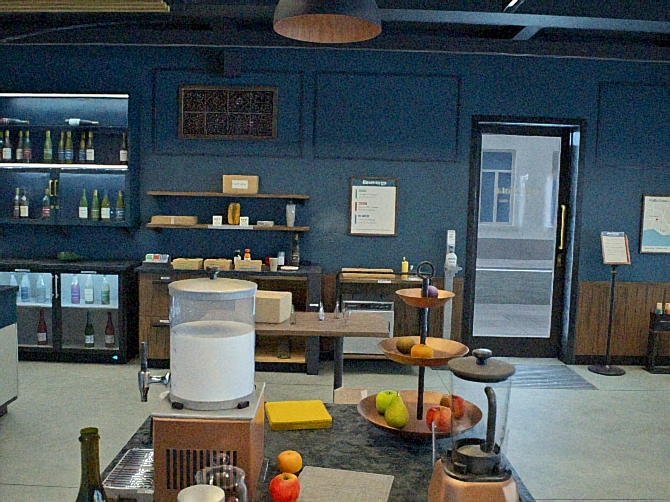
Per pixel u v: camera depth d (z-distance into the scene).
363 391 2.434
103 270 5.450
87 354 5.593
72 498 3.107
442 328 5.860
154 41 4.584
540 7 4.073
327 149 5.781
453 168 5.800
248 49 5.691
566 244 6.044
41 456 3.587
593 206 5.837
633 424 4.367
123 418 4.256
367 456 1.593
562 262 6.093
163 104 5.736
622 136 5.775
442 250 5.873
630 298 5.919
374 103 5.742
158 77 5.713
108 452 3.687
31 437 3.858
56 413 4.298
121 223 5.549
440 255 5.878
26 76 5.706
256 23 5.605
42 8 3.933
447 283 5.777
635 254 5.882
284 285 5.886
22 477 3.309
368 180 5.800
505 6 3.510
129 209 5.538
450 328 5.818
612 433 4.192
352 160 5.791
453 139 5.775
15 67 5.698
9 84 5.713
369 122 5.758
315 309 5.386
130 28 5.635
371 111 5.749
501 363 1.234
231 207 5.708
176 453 1.290
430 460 1.577
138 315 5.886
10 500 3.052
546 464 3.680
